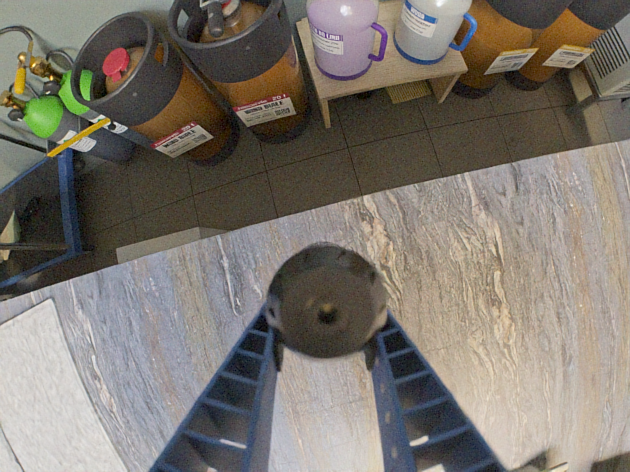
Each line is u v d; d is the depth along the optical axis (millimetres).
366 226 217
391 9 746
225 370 74
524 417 203
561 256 203
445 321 211
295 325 62
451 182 212
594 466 193
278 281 67
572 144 927
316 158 1005
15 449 242
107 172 1076
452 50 731
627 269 196
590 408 197
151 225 1053
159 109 588
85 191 1086
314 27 563
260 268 222
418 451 53
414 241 214
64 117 673
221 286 225
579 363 200
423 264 213
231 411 61
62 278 1095
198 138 790
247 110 719
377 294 65
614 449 191
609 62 631
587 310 200
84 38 553
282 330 62
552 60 708
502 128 954
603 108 910
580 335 200
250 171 1023
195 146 827
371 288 64
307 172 1007
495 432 205
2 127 674
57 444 238
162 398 229
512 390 205
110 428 234
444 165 971
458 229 211
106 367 234
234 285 224
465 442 56
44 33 467
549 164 205
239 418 62
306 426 218
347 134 998
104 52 531
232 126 945
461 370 209
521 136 947
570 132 927
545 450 200
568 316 202
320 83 760
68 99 591
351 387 216
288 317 62
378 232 216
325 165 1003
